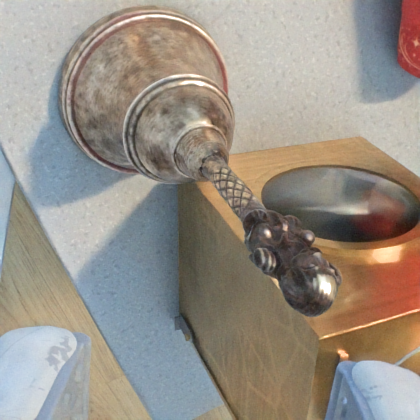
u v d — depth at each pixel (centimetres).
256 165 36.1
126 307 39.9
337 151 37.9
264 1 33.6
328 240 28.6
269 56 35.3
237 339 31.9
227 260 31.4
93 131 31.1
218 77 32.1
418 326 25.2
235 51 34.4
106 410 145.6
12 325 125.8
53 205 34.9
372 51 37.5
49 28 30.3
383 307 25.0
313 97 37.6
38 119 32.3
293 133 38.2
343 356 24.1
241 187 23.0
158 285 39.9
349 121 39.3
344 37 36.4
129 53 29.5
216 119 26.9
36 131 32.6
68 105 31.2
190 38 31.0
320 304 17.7
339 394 9.5
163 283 40.0
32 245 119.2
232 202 22.7
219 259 32.5
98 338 134.9
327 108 38.3
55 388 8.1
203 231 34.1
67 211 35.4
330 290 17.7
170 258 39.3
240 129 36.8
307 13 34.9
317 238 28.7
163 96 27.0
